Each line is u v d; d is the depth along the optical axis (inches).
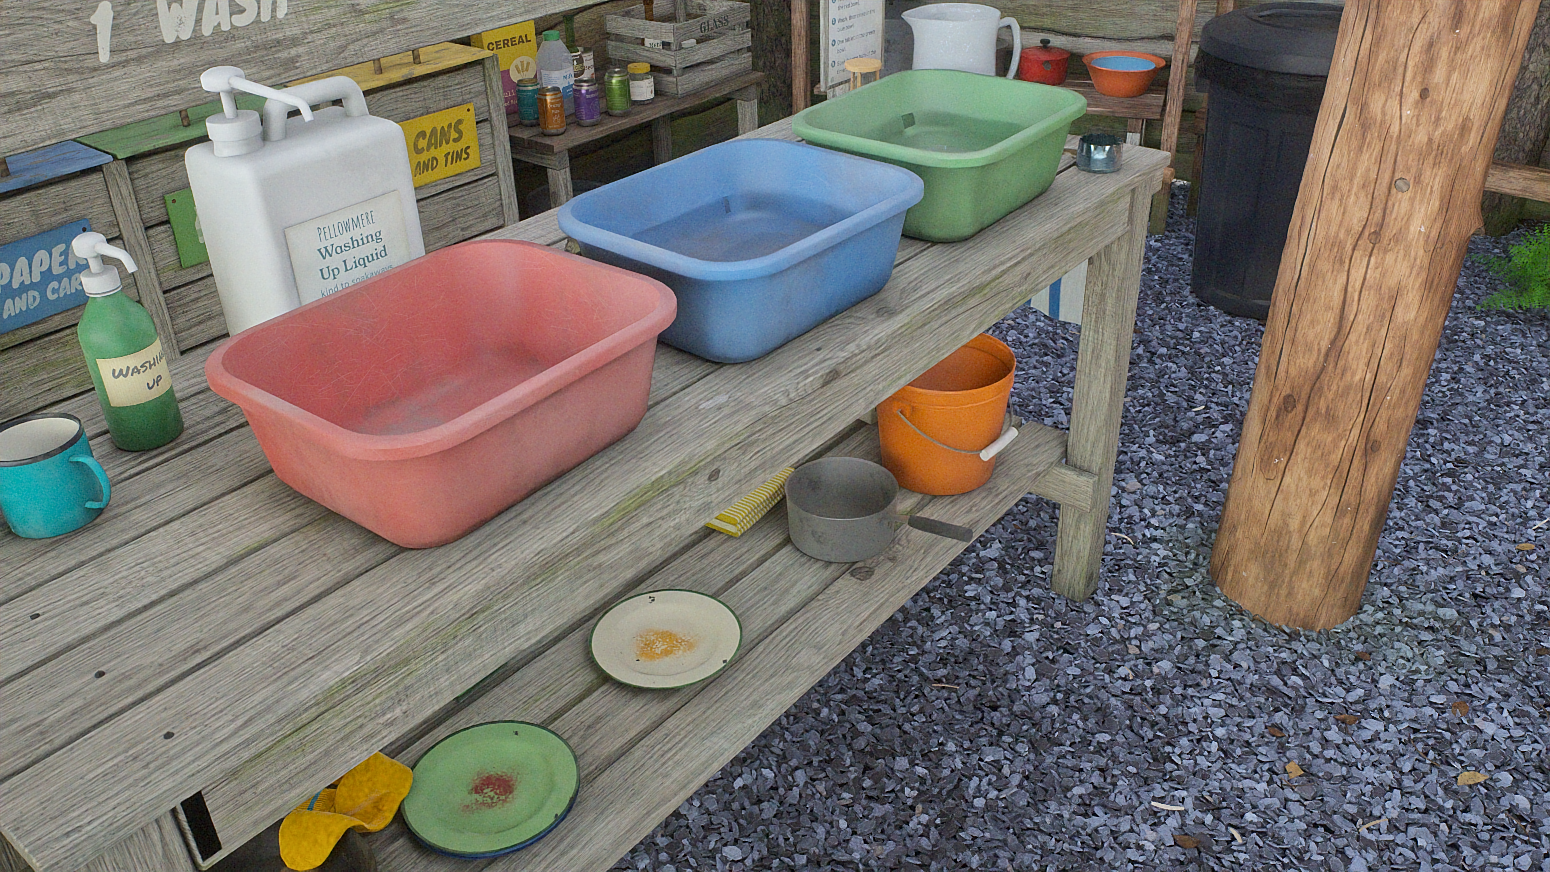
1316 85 111.86
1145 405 113.72
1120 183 69.19
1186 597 88.70
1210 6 150.10
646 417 47.66
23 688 35.02
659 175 57.15
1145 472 102.65
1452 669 81.55
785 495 79.70
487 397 48.98
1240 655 82.98
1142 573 91.00
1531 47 135.22
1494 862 67.77
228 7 46.46
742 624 68.71
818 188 59.49
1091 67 147.14
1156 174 75.95
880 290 57.33
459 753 59.39
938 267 59.49
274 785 35.11
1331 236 72.88
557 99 122.92
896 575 72.23
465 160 111.98
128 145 88.73
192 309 96.02
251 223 44.54
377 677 37.01
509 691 64.40
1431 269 71.11
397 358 47.98
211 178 45.01
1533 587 88.49
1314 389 77.12
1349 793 72.29
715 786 74.07
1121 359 79.03
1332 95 71.21
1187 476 102.85
